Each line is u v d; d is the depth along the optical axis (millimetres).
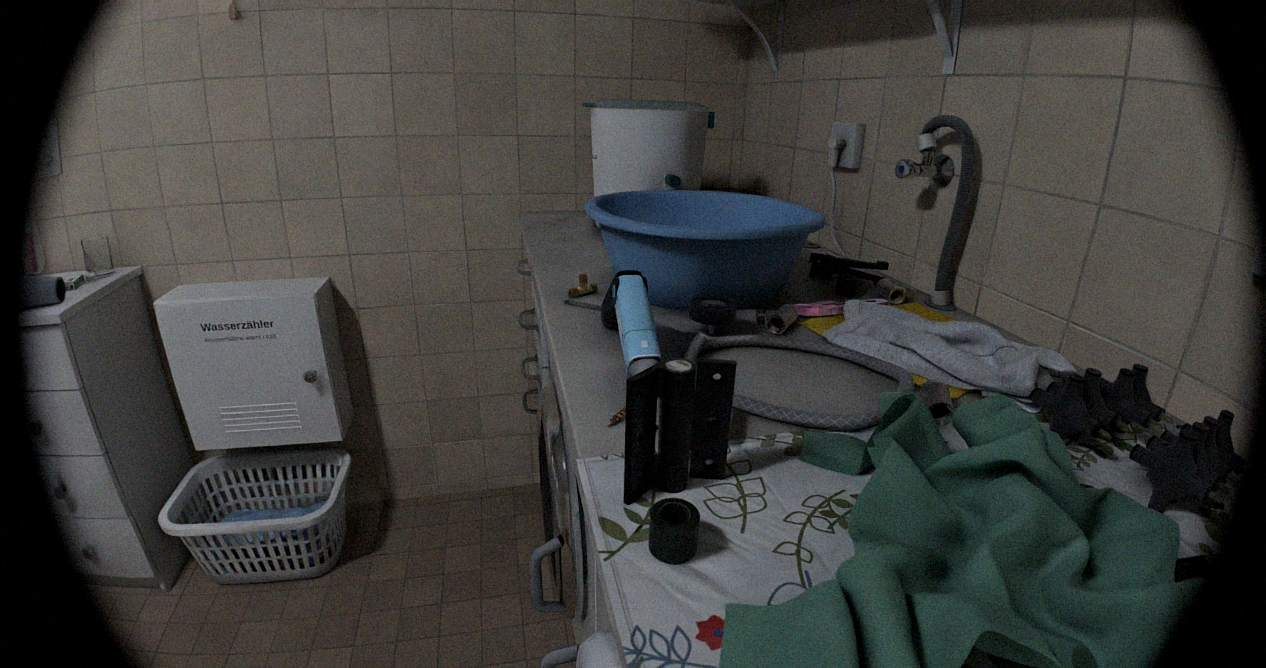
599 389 549
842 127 1058
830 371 605
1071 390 442
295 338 1288
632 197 963
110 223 1196
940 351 591
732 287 749
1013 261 726
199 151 1207
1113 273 585
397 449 1613
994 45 718
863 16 992
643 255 737
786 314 704
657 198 987
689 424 385
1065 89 622
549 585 1390
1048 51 637
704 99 1481
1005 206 732
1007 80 705
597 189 1171
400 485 1657
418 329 1503
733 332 703
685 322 731
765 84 1393
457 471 1690
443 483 1694
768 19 1348
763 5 1325
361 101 1271
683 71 1441
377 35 1229
